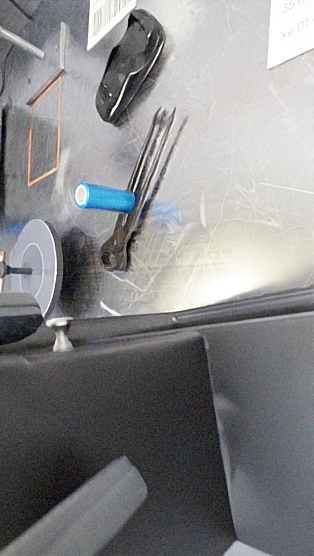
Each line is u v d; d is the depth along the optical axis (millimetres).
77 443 87
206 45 293
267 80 246
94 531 62
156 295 325
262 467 118
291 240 227
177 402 119
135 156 361
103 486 70
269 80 245
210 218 280
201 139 292
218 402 133
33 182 571
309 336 107
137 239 352
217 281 271
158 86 338
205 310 259
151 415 109
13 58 683
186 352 129
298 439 109
